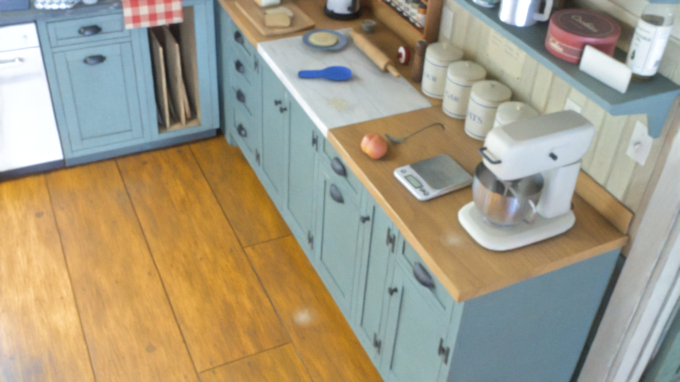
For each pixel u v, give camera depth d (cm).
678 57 191.3
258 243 343.5
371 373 286.9
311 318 308.0
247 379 281.2
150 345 291.5
